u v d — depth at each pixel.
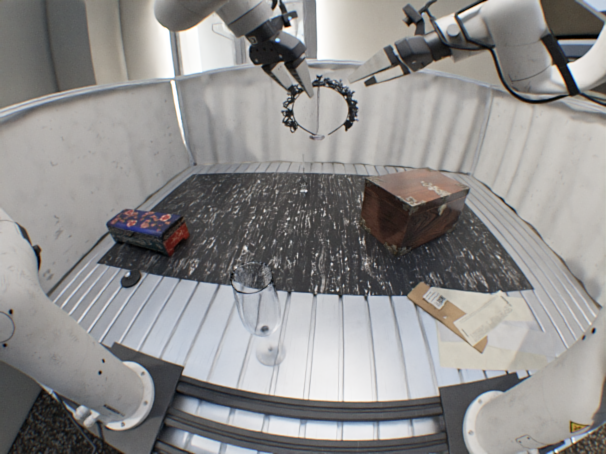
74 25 0.635
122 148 0.766
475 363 0.314
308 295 0.496
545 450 0.124
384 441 0.222
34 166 0.402
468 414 0.215
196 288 0.527
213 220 0.767
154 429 0.225
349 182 0.994
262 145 1.223
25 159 0.369
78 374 0.159
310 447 0.230
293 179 1.036
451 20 0.201
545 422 0.097
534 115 0.583
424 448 0.201
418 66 0.297
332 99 1.033
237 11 0.233
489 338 0.345
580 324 0.292
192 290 0.510
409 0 0.730
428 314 0.426
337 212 0.783
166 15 0.181
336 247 0.629
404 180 0.612
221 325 0.432
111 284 0.513
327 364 0.361
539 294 0.406
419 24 0.242
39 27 0.545
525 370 0.268
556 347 0.277
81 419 0.189
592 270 0.356
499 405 0.175
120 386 0.218
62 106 0.455
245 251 0.627
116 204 0.769
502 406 0.168
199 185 1.037
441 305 0.436
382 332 0.406
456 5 0.679
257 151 1.246
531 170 0.659
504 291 0.440
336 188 0.944
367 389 0.316
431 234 0.607
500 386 0.239
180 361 0.359
